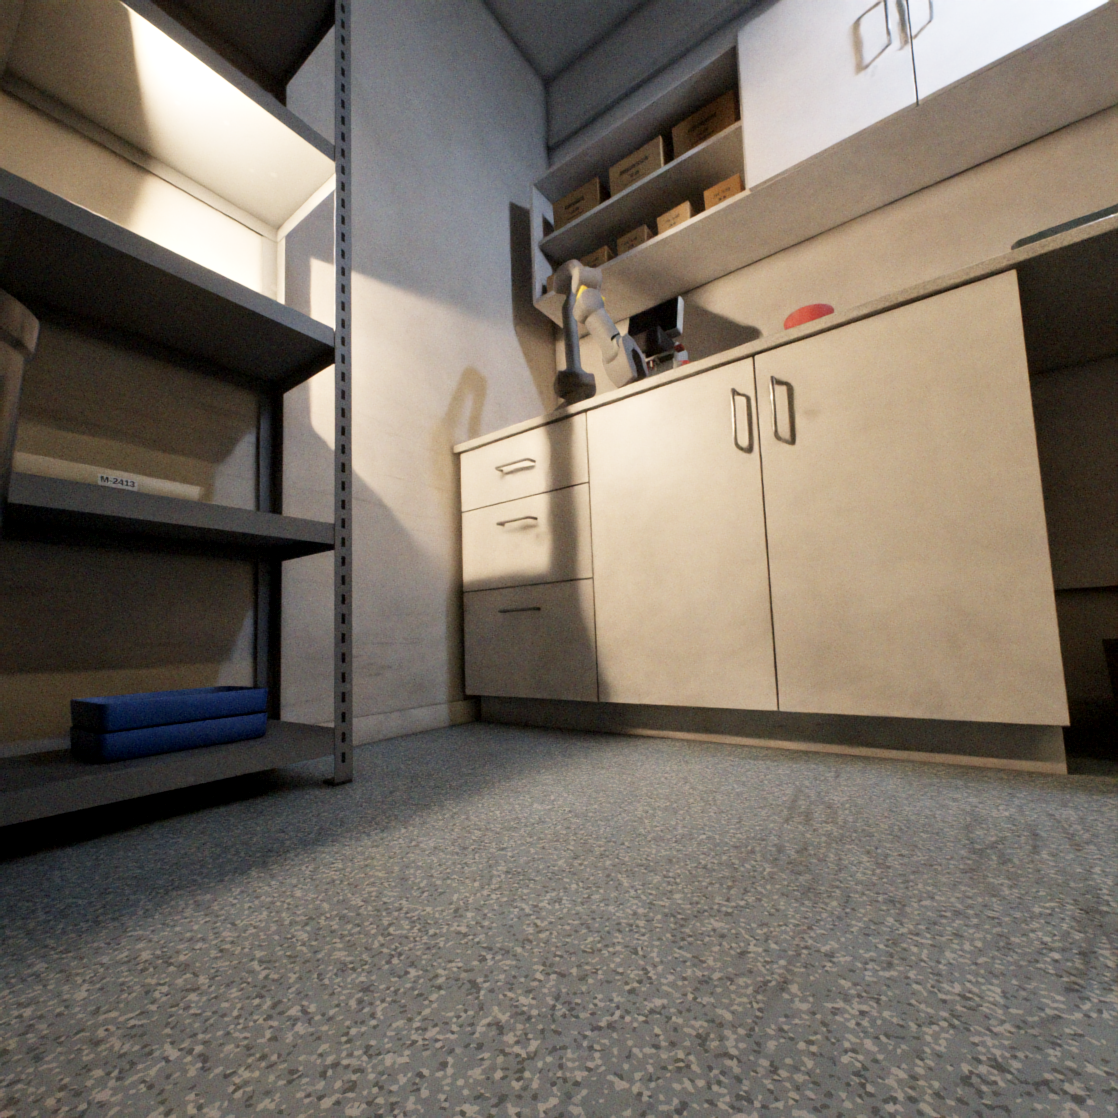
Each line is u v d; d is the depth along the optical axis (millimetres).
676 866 602
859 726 1091
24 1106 313
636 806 816
